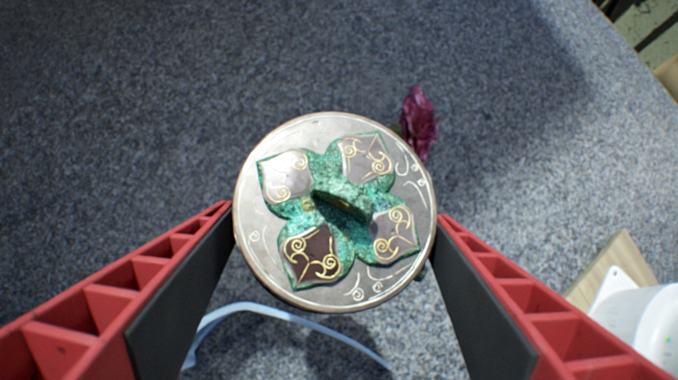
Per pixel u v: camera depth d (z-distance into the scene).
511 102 0.385
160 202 0.323
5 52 0.351
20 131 0.327
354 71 0.376
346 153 0.107
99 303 0.060
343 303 0.099
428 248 0.106
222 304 0.305
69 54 0.356
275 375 0.293
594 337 0.057
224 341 0.297
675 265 0.352
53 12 0.371
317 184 0.095
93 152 0.329
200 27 0.377
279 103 0.359
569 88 0.400
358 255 0.102
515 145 0.371
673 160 0.393
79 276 0.297
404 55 0.387
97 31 0.367
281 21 0.386
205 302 0.091
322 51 0.380
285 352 0.299
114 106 0.344
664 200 0.374
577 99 0.397
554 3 0.441
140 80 0.354
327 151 0.108
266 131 0.350
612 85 0.412
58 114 0.336
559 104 0.392
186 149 0.339
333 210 0.102
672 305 0.244
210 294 0.095
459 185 0.353
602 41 0.433
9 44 0.355
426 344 0.310
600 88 0.407
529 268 0.336
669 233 0.363
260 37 0.378
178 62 0.363
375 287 0.101
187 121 0.346
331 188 0.092
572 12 0.441
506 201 0.353
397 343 0.309
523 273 0.080
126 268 0.072
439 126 0.368
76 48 0.359
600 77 0.413
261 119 0.353
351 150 0.107
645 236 0.358
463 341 0.083
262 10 0.389
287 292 0.097
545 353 0.051
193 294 0.082
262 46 0.375
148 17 0.376
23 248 0.296
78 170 0.323
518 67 0.399
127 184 0.324
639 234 0.358
